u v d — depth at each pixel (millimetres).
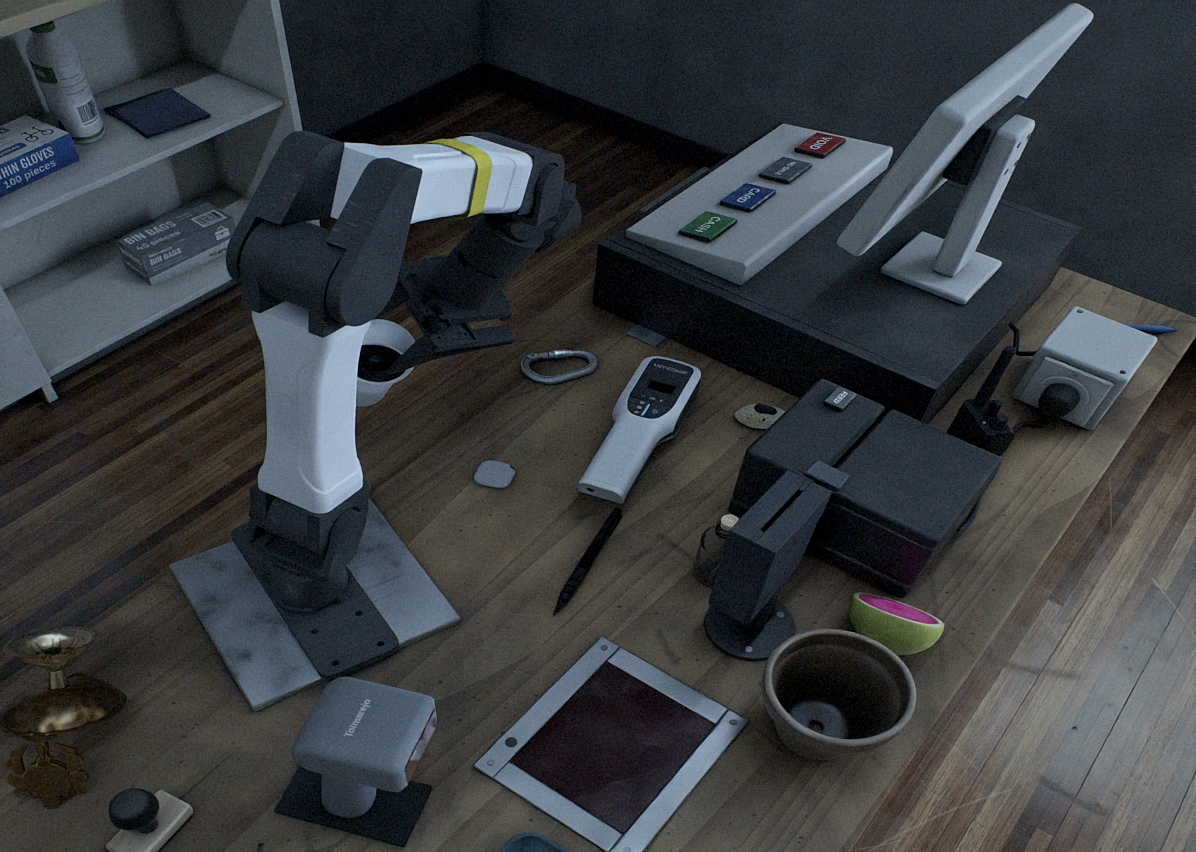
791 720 823
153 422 2335
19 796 824
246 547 990
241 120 2355
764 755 903
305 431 799
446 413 1155
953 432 1081
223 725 888
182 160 2666
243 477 2245
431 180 766
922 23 2532
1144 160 2463
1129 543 2288
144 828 793
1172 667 2077
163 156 2245
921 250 1233
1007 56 1001
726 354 1226
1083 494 1138
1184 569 2249
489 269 962
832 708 931
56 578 2040
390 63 3073
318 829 834
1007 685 2023
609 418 1167
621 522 1068
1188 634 2134
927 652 986
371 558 1003
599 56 3128
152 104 2343
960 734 1944
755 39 2807
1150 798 1883
